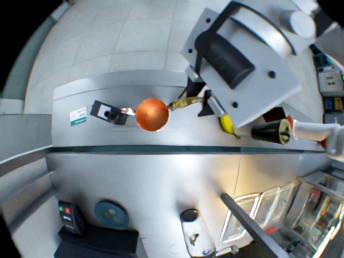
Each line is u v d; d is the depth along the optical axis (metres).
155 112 0.332
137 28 0.774
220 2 0.785
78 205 0.277
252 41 0.053
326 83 1.394
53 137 0.246
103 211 0.302
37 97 0.530
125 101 0.305
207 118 0.375
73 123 0.267
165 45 0.933
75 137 0.280
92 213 0.296
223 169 0.367
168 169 0.326
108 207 0.303
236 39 0.061
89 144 0.301
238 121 0.103
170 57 0.987
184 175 0.341
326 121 1.904
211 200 0.385
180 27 0.887
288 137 0.294
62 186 0.247
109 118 0.234
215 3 0.790
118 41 0.775
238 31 0.055
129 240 0.296
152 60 0.955
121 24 0.685
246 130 0.419
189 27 0.907
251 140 0.434
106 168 0.283
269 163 0.418
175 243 0.403
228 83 0.083
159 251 0.400
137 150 0.422
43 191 0.173
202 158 0.342
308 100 1.662
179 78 0.325
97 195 0.291
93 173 0.275
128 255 0.248
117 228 0.318
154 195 0.334
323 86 1.556
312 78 1.621
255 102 0.081
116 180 0.297
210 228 0.422
